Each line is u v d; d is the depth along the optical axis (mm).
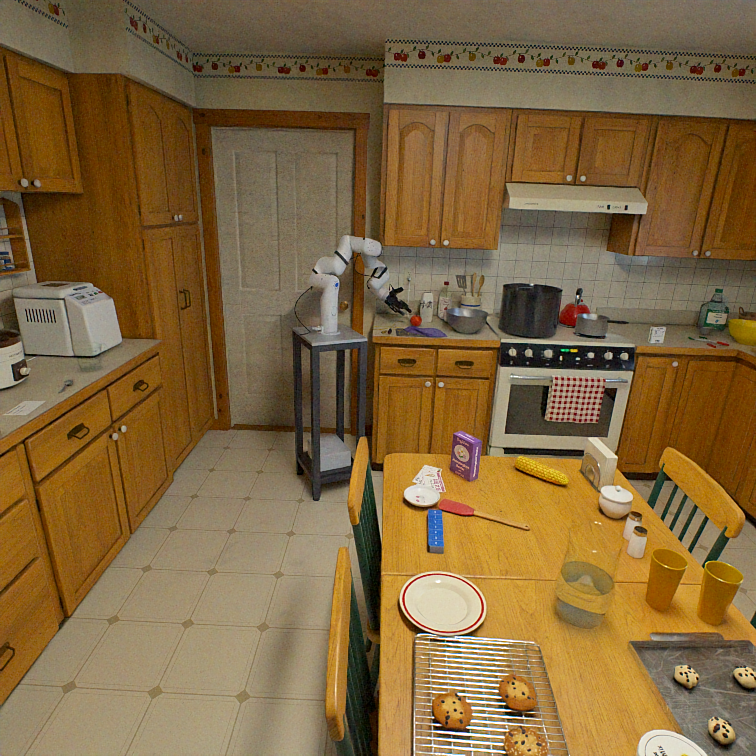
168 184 2674
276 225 3306
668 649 1035
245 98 2973
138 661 1820
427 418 2978
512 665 975
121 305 2532
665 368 2857
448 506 1500
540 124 2694
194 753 1519
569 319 3118
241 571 2293
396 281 3314
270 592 2175
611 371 2807
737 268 3244
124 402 2234
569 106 2652
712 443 3024
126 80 2235
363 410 2801
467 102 2656
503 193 2866
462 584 1181
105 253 2447
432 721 862
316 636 1960
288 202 3247
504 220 3173
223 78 2939
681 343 2876
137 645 1887
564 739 836
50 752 1500
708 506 1370
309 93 2959
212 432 3656
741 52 2548
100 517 2069
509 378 2832
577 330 2943
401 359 2857
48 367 2112
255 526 2616
